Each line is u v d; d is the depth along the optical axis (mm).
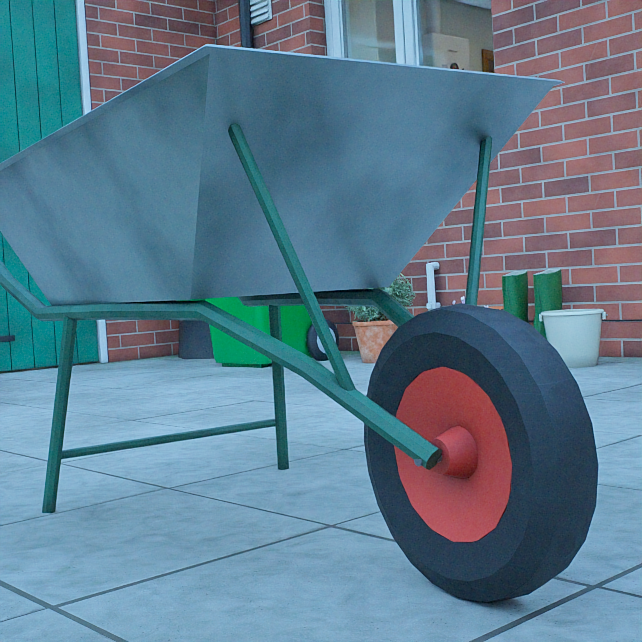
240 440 2286
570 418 948
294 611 1074
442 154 1284
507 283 3957
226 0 5579
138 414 2894
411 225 1372
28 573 1284
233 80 1032
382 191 1286
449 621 1015
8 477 1982
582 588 1096
